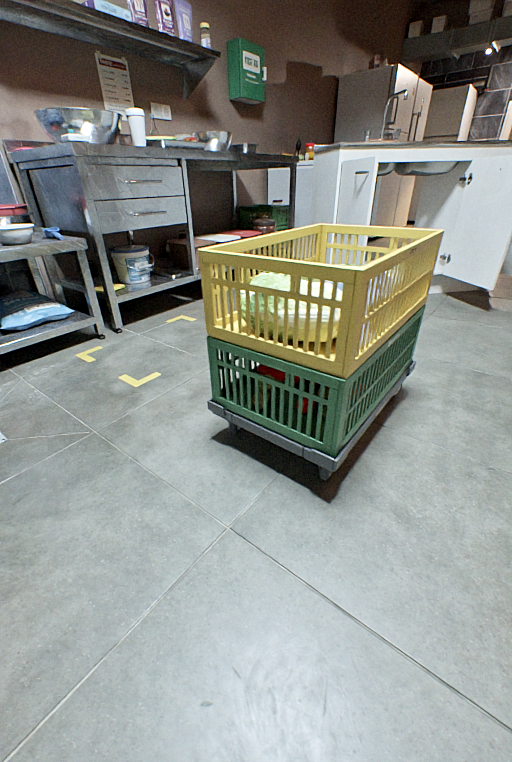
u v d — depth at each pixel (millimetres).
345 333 639
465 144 1862
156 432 1114
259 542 764
